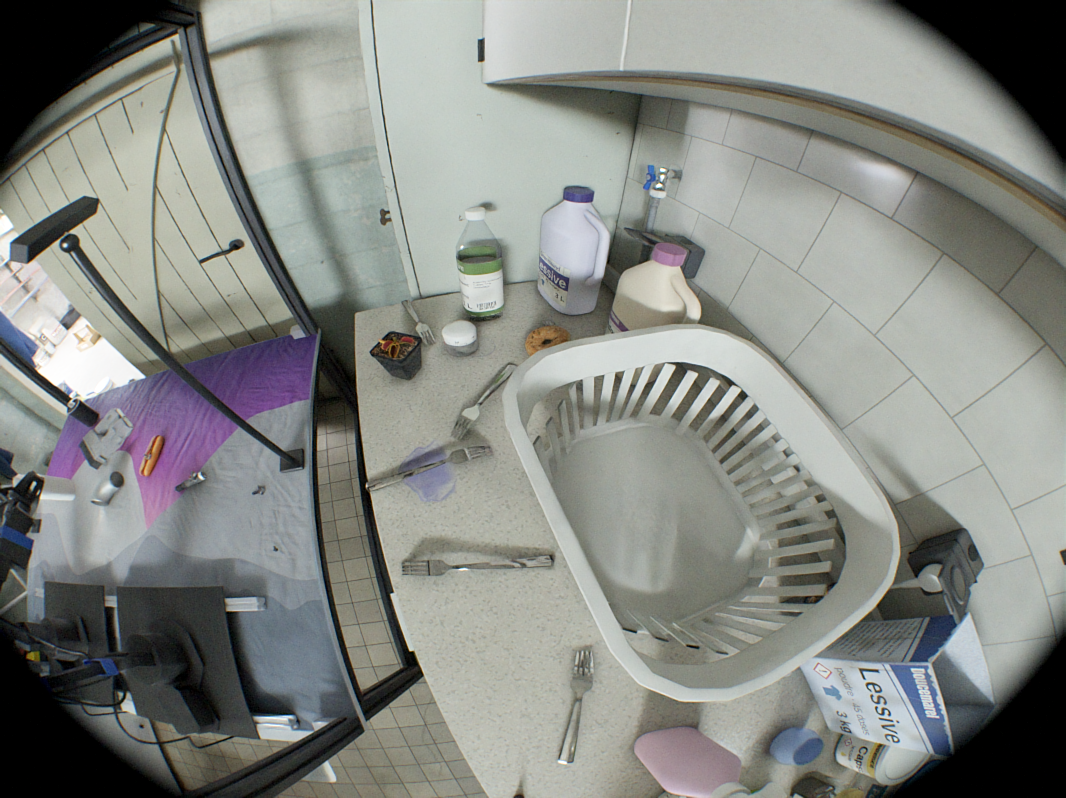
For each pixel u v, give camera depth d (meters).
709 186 0.468
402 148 0.480
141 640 0.290
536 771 0.228
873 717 0.157
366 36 0.264
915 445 0.289
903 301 0.266
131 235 0.605
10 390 0.673
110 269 0.660
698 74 0.114
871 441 0.354
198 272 0.854
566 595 0.404
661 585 0.407
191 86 0.260
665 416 0.526
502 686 0.317
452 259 0.742
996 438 0.184
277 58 0.433
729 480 0.487
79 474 0.582
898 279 0.262
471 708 0.293
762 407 0.414
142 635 0.299
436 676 0.321
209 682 0.323
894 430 0.317
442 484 0.502
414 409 0.589
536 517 0.476
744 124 0.336
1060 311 0.093
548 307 0.780
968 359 0.207
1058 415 0.111
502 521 0.471
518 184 0.618
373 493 0.487
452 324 0.643
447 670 0.328
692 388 0.638
